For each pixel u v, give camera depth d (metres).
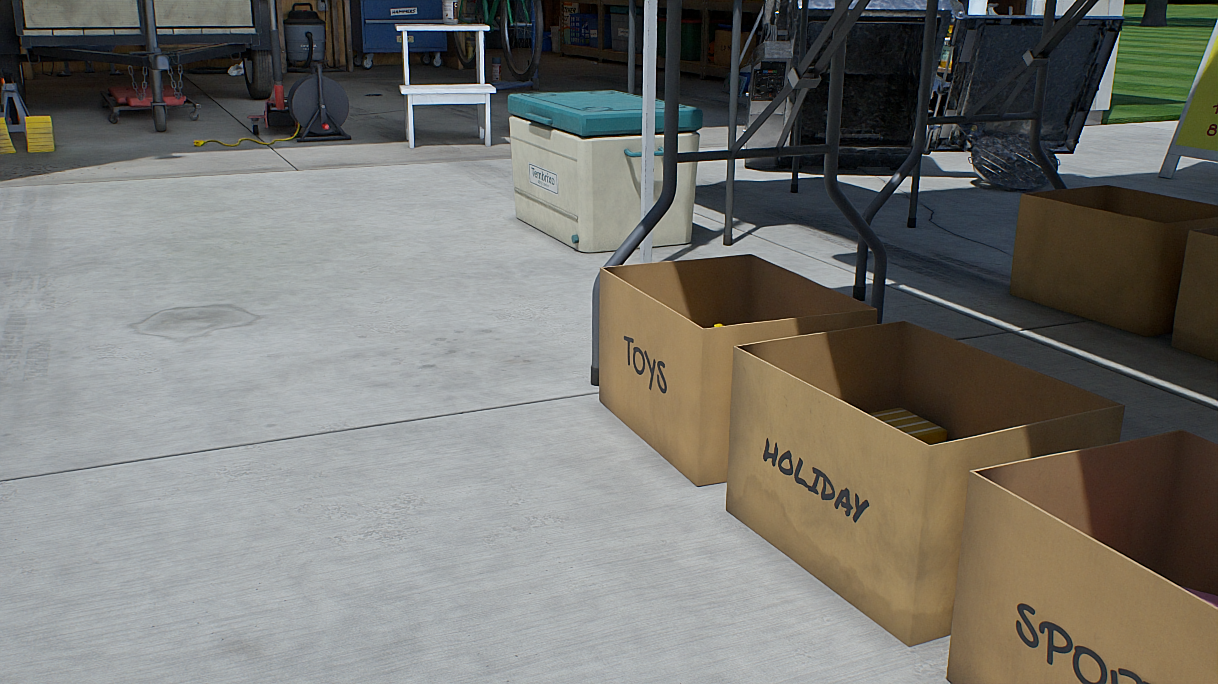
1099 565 0.987
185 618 1.305
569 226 3.102
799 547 1.429
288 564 1.426
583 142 2.949
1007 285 2.772
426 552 1.459
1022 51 4.023
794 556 1.441
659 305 1.704
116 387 2.033
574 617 1.314
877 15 3.906
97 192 3.850
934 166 4.552
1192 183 4.217
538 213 3.306
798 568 1.428
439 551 1.462
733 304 2.030
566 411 1.939
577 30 10.877
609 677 1.201
